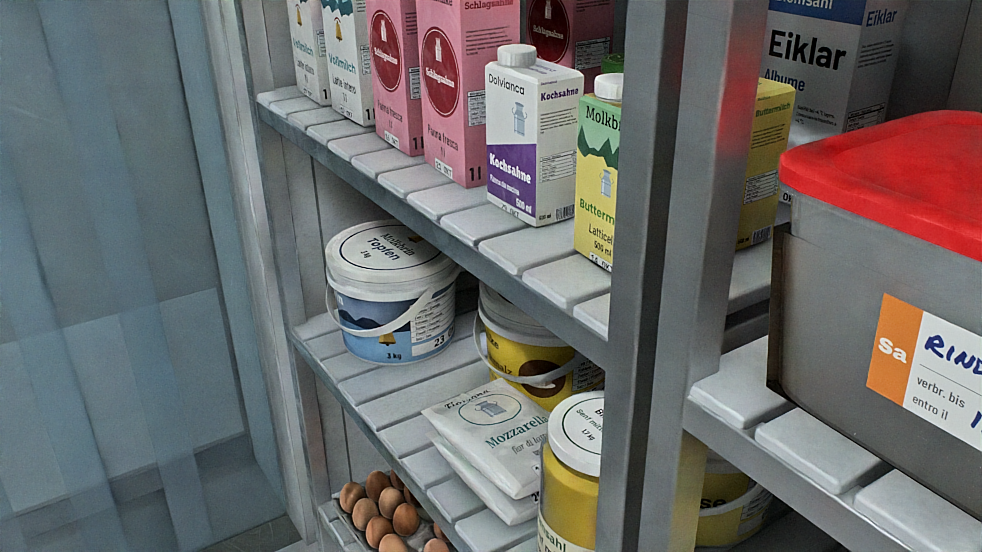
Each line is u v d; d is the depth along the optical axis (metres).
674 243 0.461
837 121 0.661
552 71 0.651
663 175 0.470
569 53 0.911
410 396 1.086
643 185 0.470
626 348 0.526
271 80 1.085
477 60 0.717
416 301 1.088
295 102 1.041
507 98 0.668
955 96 0.653
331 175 1.286
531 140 0.655
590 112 0.584
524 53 0.657
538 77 0.635
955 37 0.692
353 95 0.940
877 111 0.678
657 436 0.523
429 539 1.321
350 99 0.950
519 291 0.627
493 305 1.001
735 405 0.469
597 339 0.555
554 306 0.591
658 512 0.544
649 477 0.542
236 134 1.192
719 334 0.484
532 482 0.841
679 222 0.453
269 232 1.196
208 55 1.208
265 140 1.112
